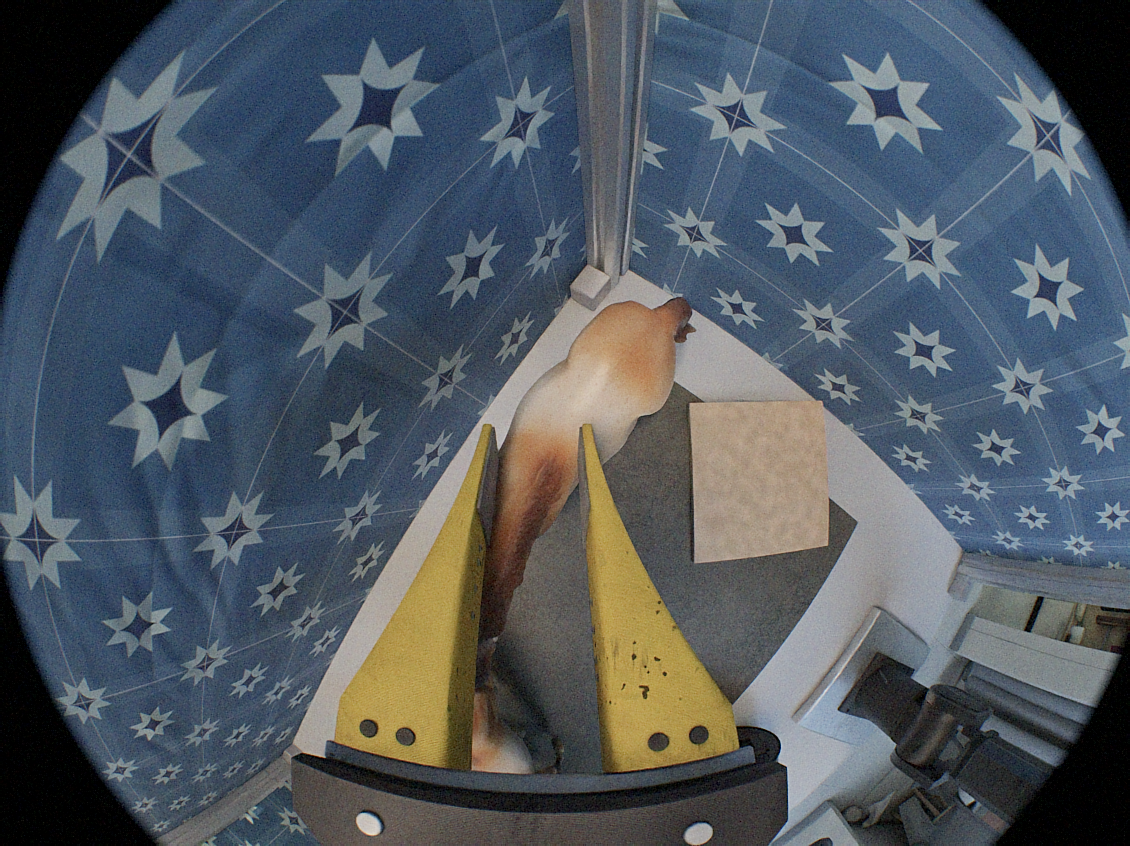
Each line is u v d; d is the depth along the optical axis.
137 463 0.062
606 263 0.316
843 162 0.117
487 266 0.206
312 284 0.108
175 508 0.085
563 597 0.326
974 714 0.105
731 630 0.313
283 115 0.054
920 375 0.192
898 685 0.225
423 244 0.148
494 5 0.071
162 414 0.068
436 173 0.124
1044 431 0.103
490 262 0.205
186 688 0.097
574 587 0.327
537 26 0.093
